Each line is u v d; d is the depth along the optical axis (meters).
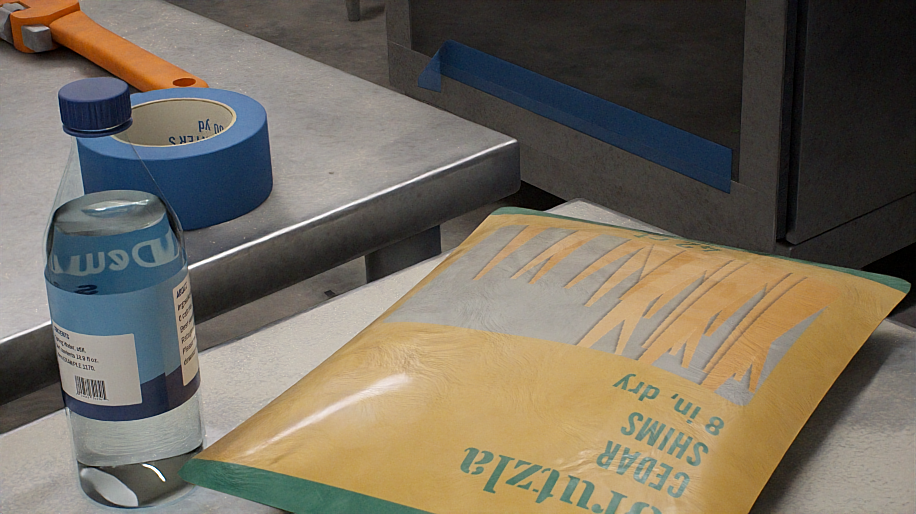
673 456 0.784
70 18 1.356
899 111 2.568
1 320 0.972
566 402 0.812
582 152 2.762
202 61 1.329
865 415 0.904
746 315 0.889
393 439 0.806
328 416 0.829
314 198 1.101
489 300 0.907
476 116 2.956
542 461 0.780
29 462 0.888
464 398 0.824
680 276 0.929
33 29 1.337
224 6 4.321
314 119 1.218
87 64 1.332
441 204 1.143
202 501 0.851
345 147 1.172
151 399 0.817
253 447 0.823
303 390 0.858
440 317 0.896
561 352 0.848
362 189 1.111
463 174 1.148
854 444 0.878
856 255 2.622
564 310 0.888
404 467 0.791
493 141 1.172
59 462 0.888
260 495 0.797
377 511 0.776
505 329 0.875
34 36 1.334
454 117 1.212
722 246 1.010
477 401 0.821
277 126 1.209
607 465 0.776
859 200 2.580
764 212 2.482
